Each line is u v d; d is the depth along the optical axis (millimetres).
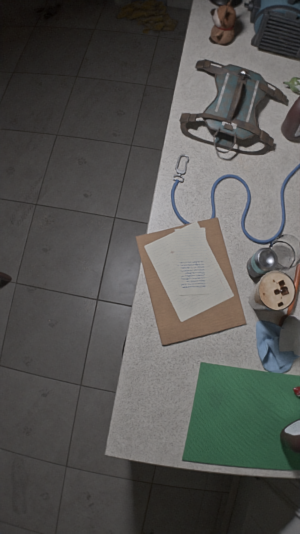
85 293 1934
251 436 948
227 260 1049
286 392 974
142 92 2193
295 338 980
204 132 1138
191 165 1113
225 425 955
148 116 2156
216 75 1139
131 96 2185
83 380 1840
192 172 1108
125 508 1699
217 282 1035
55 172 2071
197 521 1687
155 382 981
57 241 1988
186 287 1029
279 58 1215
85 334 1890
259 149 1130
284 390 976
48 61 2244
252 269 991
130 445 944
